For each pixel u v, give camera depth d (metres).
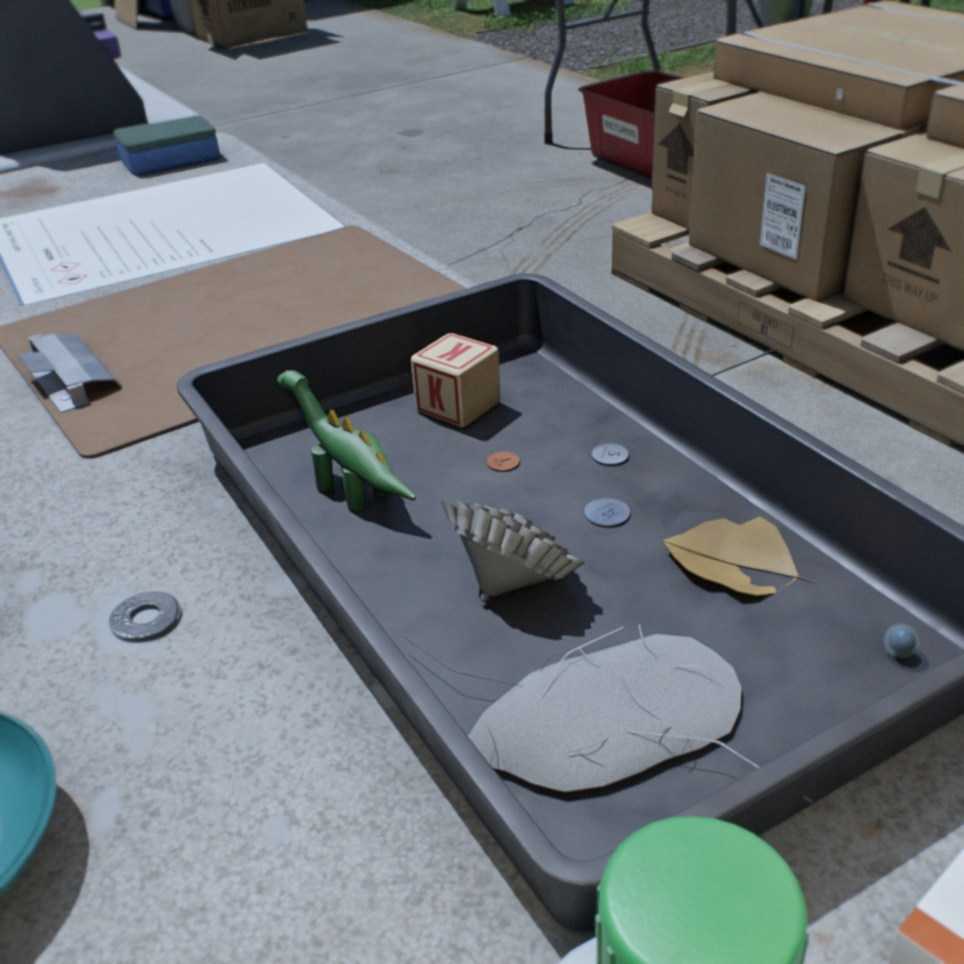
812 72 2.199
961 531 0.485
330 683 0.497
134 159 1.102
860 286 2.115
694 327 2.373
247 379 0.663
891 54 2.211
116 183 1.095
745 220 2.248
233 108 4.010
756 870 0.172
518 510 0.593
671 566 0.547
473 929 0.391
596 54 4.412
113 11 5.646
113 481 0.645
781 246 2.185
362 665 0.506
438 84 4.136
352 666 0.506
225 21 4.735
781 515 0.575
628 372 0.667
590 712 0.453
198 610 0.544
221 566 0.573
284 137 3.681
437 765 0.454
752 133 2.148
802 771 0.382
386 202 3.114
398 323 0.701
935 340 2.006
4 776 0.448
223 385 0.657
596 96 3.181
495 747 0.444
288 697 0.491
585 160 3.323
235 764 0.461
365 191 3.199
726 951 0.161
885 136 2.051
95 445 0.674
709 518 0.578
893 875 0.400
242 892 0.409
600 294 2.536
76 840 0.433
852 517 0.535
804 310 2.132
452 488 0.614
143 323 0.815
